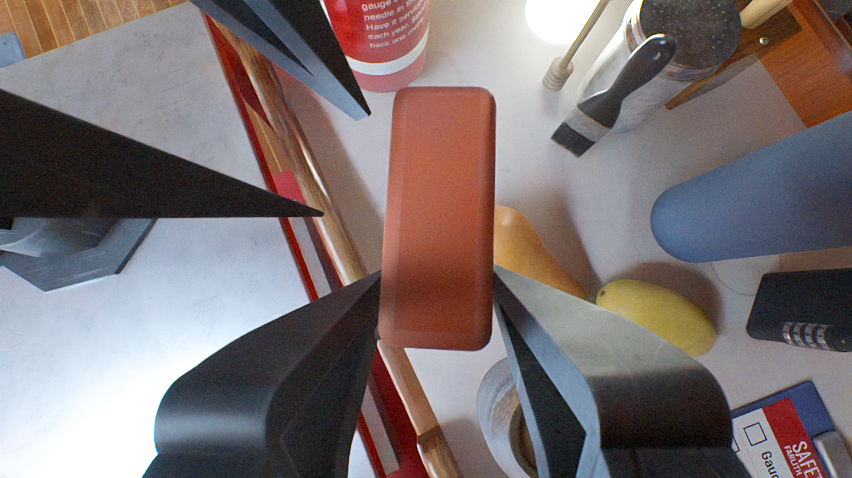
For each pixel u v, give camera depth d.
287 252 0.460
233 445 0.057
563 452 0.082
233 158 0.479
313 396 0.097
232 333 0.444
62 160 0.060
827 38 0.294
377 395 0.962
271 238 0.463
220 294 0.452
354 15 0.234
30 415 0.428
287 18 0.083
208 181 0.078
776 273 0.297
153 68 0.499
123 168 0.066
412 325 0.106
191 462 0.057
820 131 0.185
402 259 0.110
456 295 0.107
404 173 0.114
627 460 0.052
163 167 0.071
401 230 0.111
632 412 0.053
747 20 0.263
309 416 0.093
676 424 0.052
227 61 0.552
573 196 0.319
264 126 1.282
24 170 0.057
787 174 0.194
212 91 0.494
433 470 0.255
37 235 0.386
